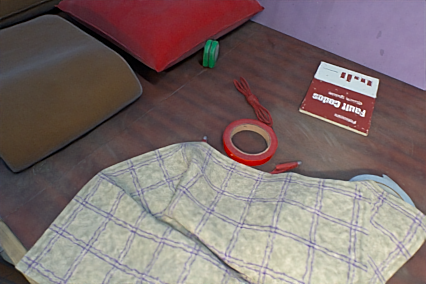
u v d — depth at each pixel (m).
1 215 0.453
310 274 0.359
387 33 0.695
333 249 0.382
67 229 0.438
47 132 0.494
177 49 0.648
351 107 0.642
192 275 0.367
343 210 0.423
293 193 0.443
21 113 0.481
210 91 0.670
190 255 0.384
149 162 0.528
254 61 0.756
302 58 0.775
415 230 0.414
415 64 0.696
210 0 0.717
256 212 0.438
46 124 0.495
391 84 0.716
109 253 0.419
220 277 0.376
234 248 0.403
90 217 0.453
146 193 0.484
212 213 0.443
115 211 0.457
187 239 0.403
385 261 0.397
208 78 0.701
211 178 0.505
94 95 0.543
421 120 0.636
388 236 0.406
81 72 0.544
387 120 0.632
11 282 0.755
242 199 0.474
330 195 0.441
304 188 0.456
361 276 0.365
